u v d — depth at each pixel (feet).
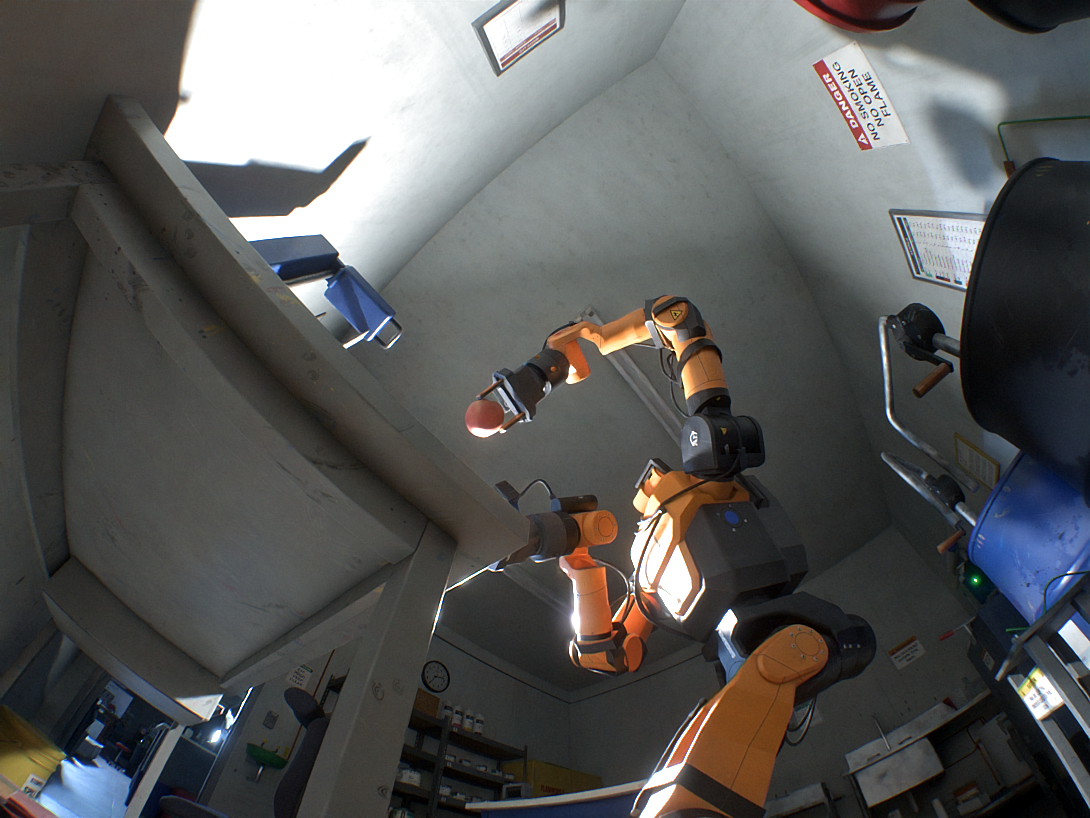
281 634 1.758
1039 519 1.615
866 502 10.024
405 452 1.178
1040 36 0.718
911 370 5.201
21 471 0.937
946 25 1.274
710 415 2.377
